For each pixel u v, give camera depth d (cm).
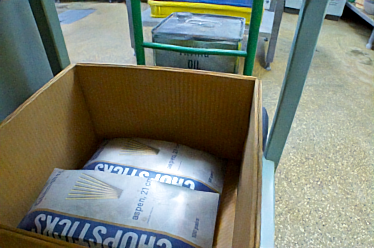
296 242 60.7
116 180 30.1
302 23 30.5
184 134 45.2
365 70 141.4
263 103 104.6
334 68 138.3
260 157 24.2
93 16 201.3
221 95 38.5
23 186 31.2
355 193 72.3
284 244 60.3
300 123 96.0
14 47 36.7
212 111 40.8
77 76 39.6
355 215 66.7
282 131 43.4
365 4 181.1
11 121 27.6
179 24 67.4
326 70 134.9
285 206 68.3
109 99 42.3
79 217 26.3
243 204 27.4
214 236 36.3
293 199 70.1
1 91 36.1
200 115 41.8
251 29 54.6
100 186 29.4
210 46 61.2
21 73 39.4
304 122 96.6
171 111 42.1
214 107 40.2
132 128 46.2
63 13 213.8
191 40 60.8
